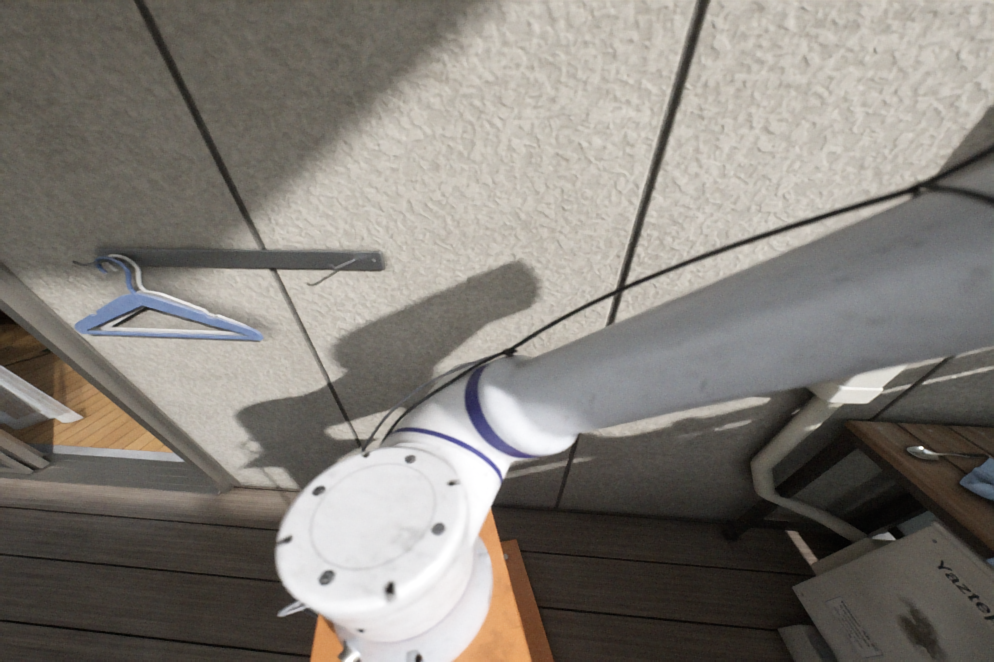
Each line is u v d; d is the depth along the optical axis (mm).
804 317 199
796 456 843
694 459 890
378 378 778
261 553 1037
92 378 818
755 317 215
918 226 175
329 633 397
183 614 899
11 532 1103
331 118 437
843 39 350
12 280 663
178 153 482
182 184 512
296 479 1183
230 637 855
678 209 475
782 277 213
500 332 654
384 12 366
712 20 349
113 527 1115
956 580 556
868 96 378
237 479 1226
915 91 372
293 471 1142
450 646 359
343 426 927
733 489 976
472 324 647
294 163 478
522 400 346
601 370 287
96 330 696
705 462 895
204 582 967
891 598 648
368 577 245
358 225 532
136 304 632
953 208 169
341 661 375
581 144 433
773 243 496
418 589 244
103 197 537
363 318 660
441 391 444
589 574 976
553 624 872
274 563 1011
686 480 965
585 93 398
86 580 975
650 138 422
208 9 376
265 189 506
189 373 826
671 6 345
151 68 417
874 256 183
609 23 357
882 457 631
